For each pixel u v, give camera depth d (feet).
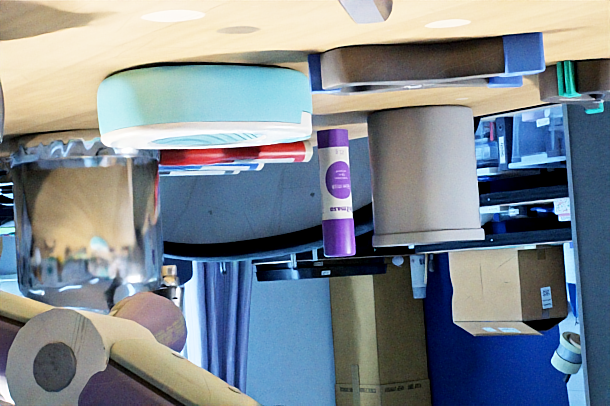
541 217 19.625
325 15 1.966
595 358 11.440
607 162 11.310
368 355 20.934
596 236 11.410
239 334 19.671
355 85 2.257
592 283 11.450
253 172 9.723
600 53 2.505
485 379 20.533
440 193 3.091
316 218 9.327
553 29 2.213
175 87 2.274
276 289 21.152
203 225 10.116
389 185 3.127
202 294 19.415
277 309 21.131
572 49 2.436
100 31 1.980
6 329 0.648
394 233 3.114
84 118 2.955
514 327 18.321
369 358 20.917
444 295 21.181
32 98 2.608
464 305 18.814
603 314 11.367
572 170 11.597
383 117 3.139
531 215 18.246
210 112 2.289
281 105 2.364
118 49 2.136
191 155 3.540
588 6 2.034
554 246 18.577
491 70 2.244
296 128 2.395
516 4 1.980
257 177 9.698
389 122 3.126
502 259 18.286
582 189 11.517
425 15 2.017
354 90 2.347
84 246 3.121
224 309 19.760
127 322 0.666
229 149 3.595
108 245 3.134
